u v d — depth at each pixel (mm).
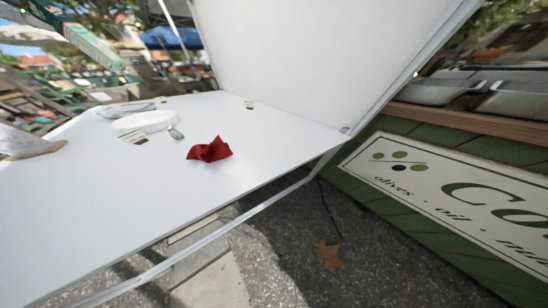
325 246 651
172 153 385
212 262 625
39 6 290
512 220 320
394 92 281
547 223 282
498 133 263
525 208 294
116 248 186
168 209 233
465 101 371
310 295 521
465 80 388
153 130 506
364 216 773
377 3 243
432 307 484
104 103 3631
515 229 325
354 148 581
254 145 405
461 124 293
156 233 200
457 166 343
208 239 551
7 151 369
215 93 1192
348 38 306
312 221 761
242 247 666
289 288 539
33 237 203
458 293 510
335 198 881
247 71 749
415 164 418
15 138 365
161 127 522
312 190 943
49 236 203
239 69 810
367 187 651
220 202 241
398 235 684
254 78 732
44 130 1689
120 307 514
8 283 159
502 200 315
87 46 357
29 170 344
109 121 651
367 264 592
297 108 588
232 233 724
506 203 312
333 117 463
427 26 216
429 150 370
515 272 380
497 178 302
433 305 488
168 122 532
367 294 517
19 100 2692
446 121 309
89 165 352
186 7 2492
